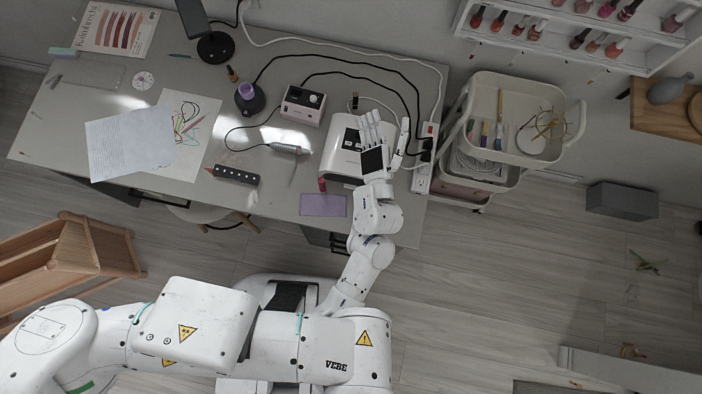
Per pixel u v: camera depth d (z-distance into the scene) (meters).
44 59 1.906
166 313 0.442
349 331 0.578
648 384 1.231
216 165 1.134
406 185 1.160
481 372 1.723
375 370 0.554
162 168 1.154
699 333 1.790
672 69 1.067
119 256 1.633
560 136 1.184
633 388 1.288
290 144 1.185
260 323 0.547
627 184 1.849
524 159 1.160
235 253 1.834
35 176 1.908
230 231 1.862
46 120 1.186
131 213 1.872
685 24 0.892
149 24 1.280
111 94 1.215
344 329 0.576
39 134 1.173
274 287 1.379
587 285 1.837
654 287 1.842
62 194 1.888
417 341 1.751
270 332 0.537
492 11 1.004
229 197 1.136
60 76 1.221
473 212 1.901
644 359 1.753
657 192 1.860
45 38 1.690
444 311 1.789
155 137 1.179
